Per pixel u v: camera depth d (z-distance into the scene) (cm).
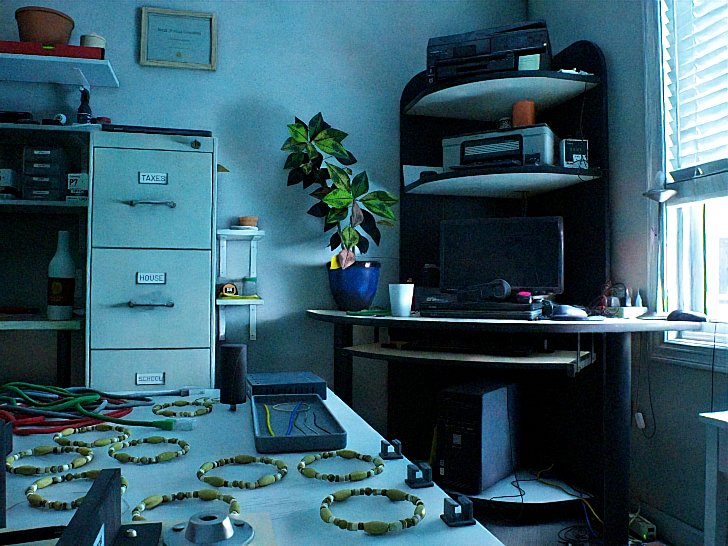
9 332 229.5
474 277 233.0
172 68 247.3
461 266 235.4
